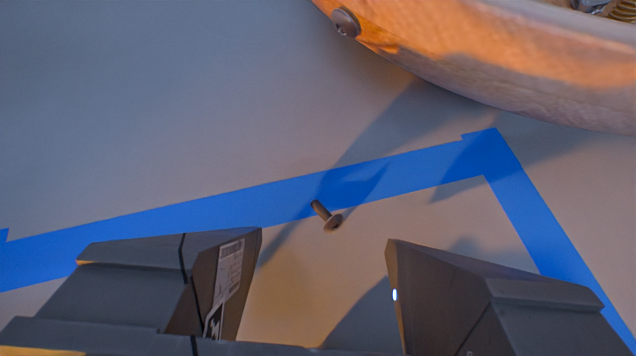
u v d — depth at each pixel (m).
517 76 0.100
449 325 0.085
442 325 0.089
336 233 0.182
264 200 0.190
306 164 0.204
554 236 0.184
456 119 0.225
